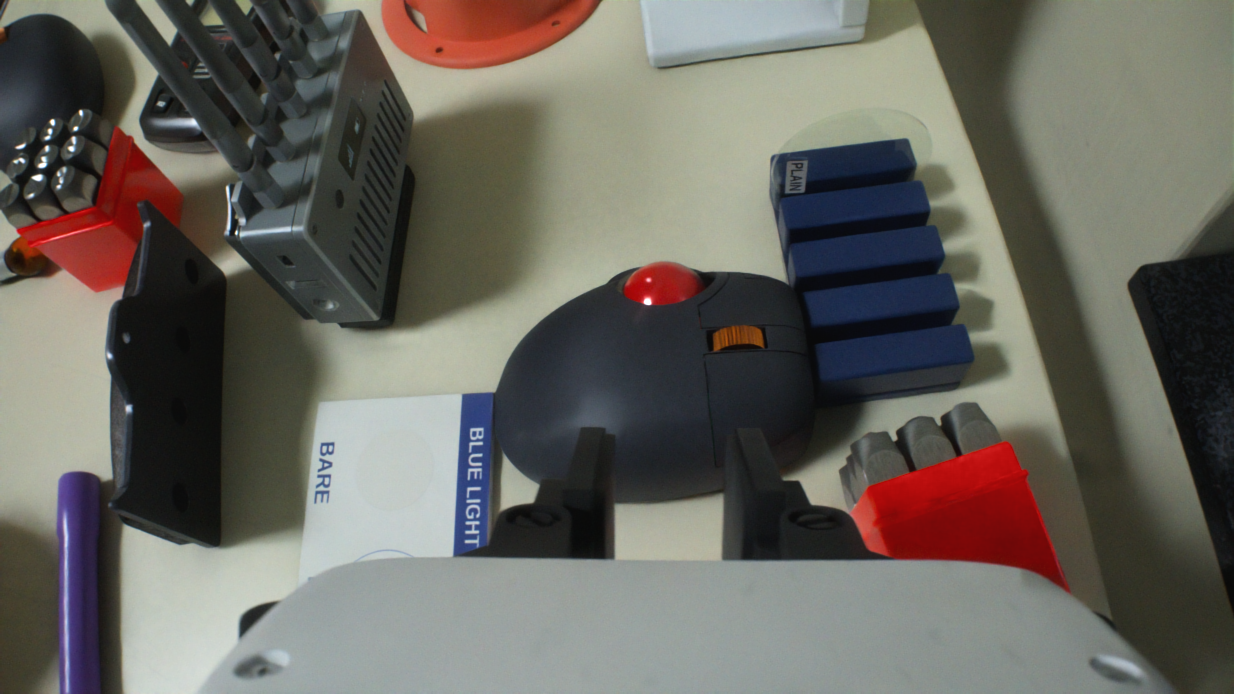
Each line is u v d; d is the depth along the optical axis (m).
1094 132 0.377
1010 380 0.319
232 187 0.295
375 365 0.363
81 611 0.316
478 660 0.074
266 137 0.289
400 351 0.364
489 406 0.341
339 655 0.076
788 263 0.336
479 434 0.337
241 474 0.349
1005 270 0.339
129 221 0.369
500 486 0.331
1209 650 0.319
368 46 0.347
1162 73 0.309
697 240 0.366
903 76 0.390
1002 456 0.255
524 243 0.378
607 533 0.149
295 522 0.336
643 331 0.297
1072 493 0.297
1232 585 0.272
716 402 0.284
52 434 0.373
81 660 0.307
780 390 0.287
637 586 0.092
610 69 0.416
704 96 0.400
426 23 0.432
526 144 0.403
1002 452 0.256
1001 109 0.490
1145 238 0.346
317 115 0.312
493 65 0.428
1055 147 0.424
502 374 0.338
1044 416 0.311
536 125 0.407
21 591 0.340
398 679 0.071
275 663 0.078
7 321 0.409
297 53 0.309
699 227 0.369
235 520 0.340
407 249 0.386
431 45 0.436
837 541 0.123
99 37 0.502
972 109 0.540
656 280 0.310
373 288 0.352
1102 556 0.423
